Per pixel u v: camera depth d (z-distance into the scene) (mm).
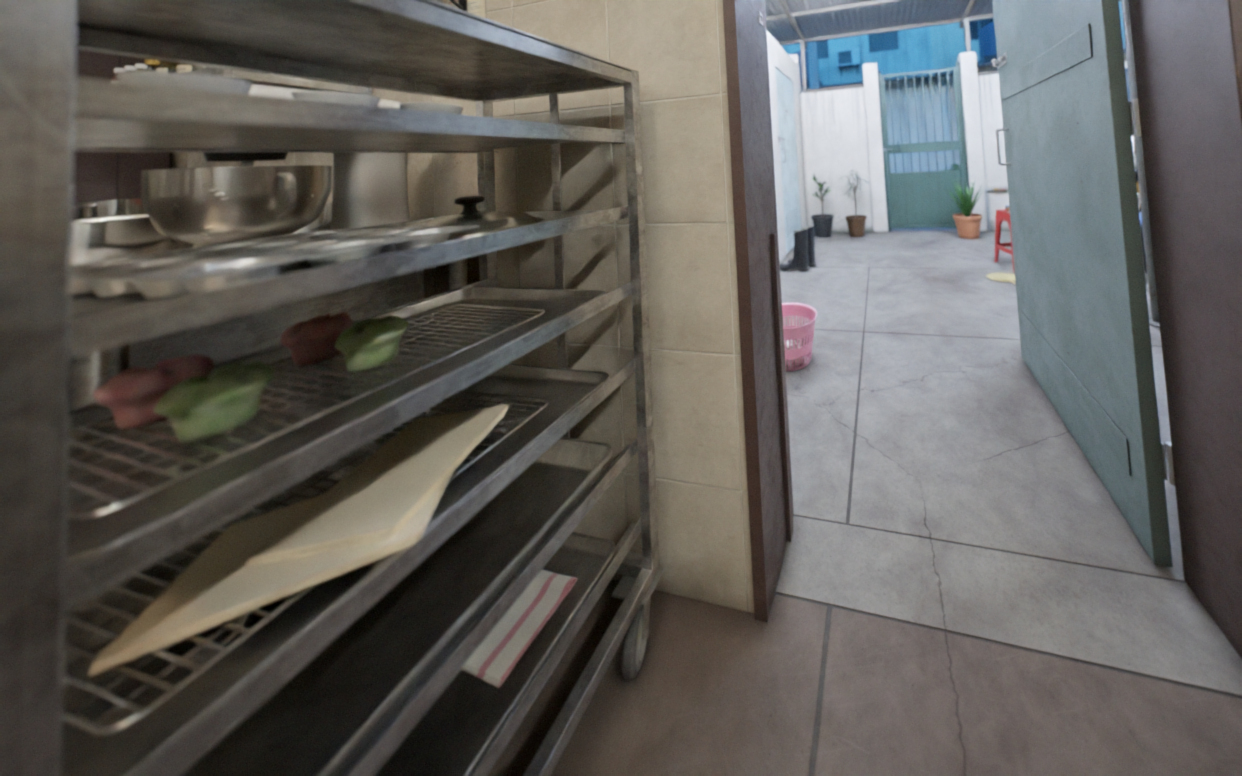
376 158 839
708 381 834
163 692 318
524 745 632
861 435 1288
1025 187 1491
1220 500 707
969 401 1430
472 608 472
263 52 572
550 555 571
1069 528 937
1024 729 618
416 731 506
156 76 310
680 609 813
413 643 472
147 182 600
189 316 290
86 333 252
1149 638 722
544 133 610
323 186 740
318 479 516
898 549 910
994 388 1499
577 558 721
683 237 858
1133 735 605
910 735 619
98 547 259
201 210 614
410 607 512
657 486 857
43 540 225
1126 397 898
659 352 864
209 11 433
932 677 685
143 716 293
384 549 402
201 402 360
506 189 982
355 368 476
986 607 785
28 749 217
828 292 2674
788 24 4752
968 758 592
